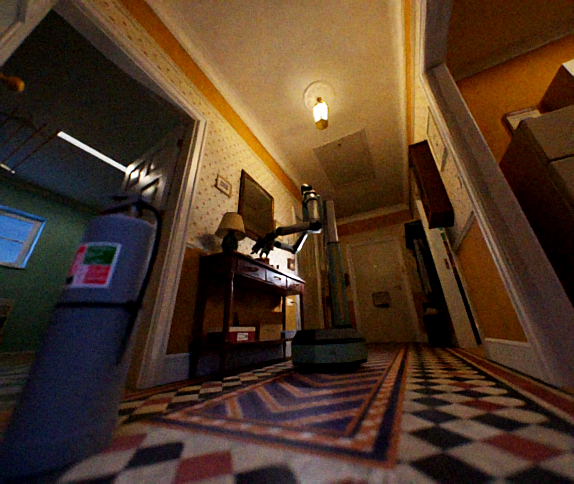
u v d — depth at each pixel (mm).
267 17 1958
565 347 889
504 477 373
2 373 2103
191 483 394
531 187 1466
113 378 568
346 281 4906
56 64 2223
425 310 3704
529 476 373
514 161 1581
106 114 2733
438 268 2956
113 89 2465
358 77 2453
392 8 1910
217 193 2042
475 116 2207
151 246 731
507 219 1124
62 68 2257
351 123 2993
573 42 2050
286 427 597
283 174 3587
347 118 2920
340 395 874
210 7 1884
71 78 2346
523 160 1484
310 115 2858
